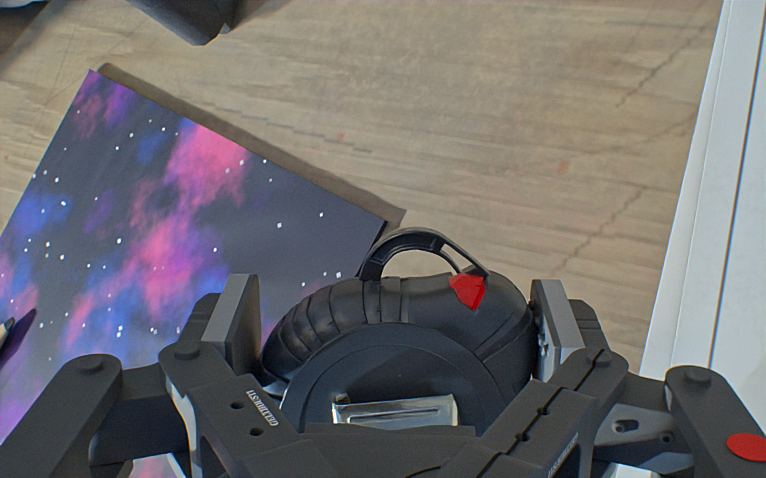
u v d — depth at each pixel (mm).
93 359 181
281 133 360
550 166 301
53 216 407
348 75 352
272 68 372
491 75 321
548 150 303
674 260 272
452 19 335
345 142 344
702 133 278
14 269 411
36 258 405
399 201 326
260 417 157
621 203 286
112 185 394
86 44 433
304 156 352
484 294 208
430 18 340
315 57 362
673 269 272
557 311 207
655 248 277
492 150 313
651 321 271
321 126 352
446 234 313
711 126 276
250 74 377
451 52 332
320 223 336
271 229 346
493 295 208
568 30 311
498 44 323
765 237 260
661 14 296
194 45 381
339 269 326
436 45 336
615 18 304
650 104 290
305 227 338
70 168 410
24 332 396
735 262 262
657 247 277
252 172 358
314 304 213
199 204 367
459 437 162
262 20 382
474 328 207
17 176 432
